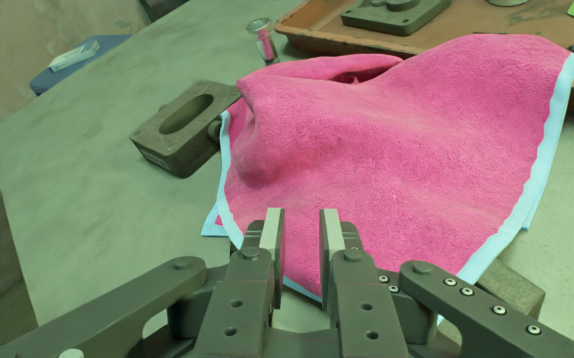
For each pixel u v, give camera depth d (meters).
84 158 0.402
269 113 0.232
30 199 0.381
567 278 0.176
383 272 0.118
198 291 0.109
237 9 0.568
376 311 0.084
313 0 0.426
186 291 0.106
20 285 1.557
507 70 0.238
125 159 0.375
